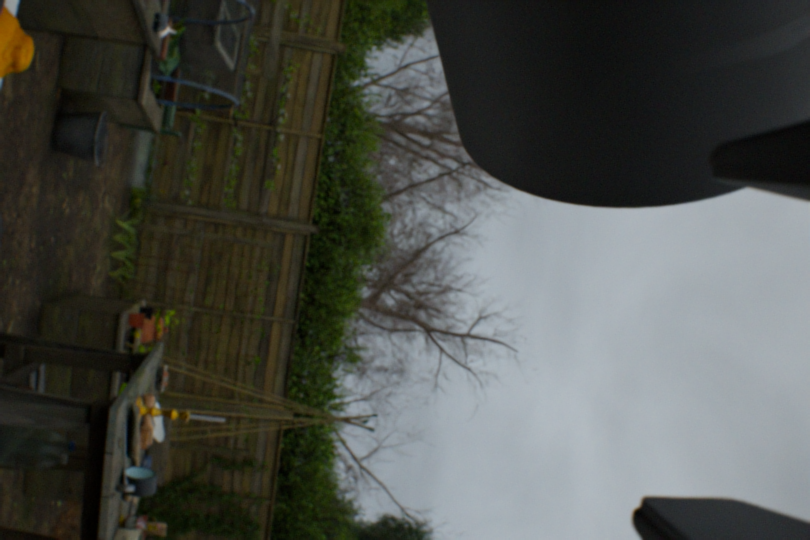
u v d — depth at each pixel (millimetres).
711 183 89
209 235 7306
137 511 7323
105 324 4098
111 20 2380
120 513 2045
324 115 7771
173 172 7429
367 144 9540
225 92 4076
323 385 8709
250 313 7627
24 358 2694
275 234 7668
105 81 3665
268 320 7667
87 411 1969
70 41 3619
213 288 7540
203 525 7476
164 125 5849
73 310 4057
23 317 3649
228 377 7582
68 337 4052
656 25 76
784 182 53
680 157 86
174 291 7454
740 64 79
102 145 3979
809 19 80
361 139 8742
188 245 7478
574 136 89
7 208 3120
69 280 4742
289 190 7699
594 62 81
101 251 5889
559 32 80
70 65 3622
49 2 2229
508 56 87
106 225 5952
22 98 3068
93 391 4085
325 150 8296
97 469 1907
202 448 7313
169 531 7454
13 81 2889
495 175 104
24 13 2363
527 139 94
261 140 7623
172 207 7408
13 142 3051
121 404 1827
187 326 7486
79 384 4067
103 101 3900
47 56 3346
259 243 7417
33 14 2383
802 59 82
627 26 77
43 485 4022
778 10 76
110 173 5737
